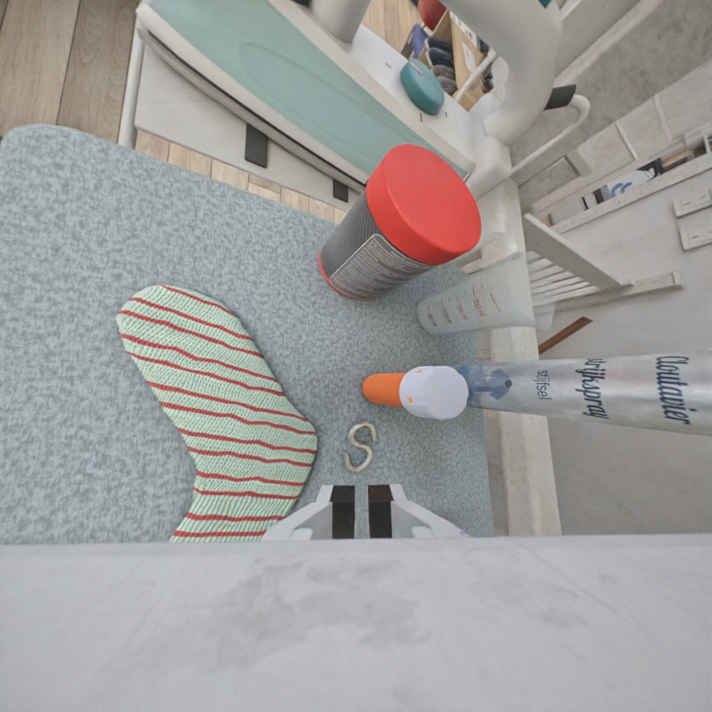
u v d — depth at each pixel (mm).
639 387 116
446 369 139
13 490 99
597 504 914
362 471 183
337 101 163
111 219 126
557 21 141
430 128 182
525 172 326
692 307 749
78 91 799
